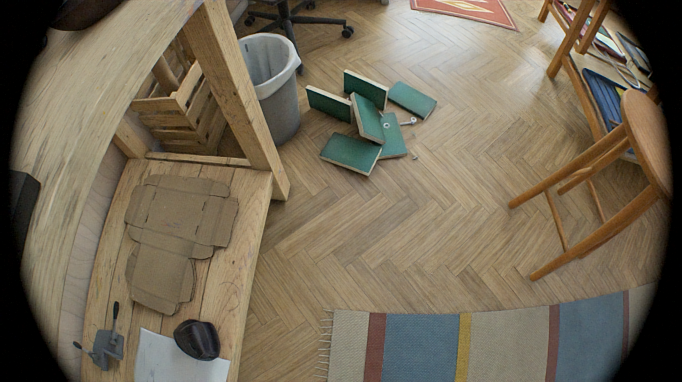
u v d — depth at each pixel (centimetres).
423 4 145.7
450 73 119.6
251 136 63.8
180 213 71.8
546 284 79.2
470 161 100.0
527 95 114.7
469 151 101.8
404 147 100.9
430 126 106.8
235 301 63.2
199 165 79.4
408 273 84.5
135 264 65.6
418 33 132.7
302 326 78.8
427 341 74.8
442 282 82.7
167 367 54.6
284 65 91.8
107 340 55.8
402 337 75.8
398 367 72.0
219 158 82.4
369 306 80.8
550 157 100.2
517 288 79.8
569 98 115.5
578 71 98.1
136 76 20.8
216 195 73.8
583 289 76.4
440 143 103.5
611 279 75.9
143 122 85.5
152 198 74.0
